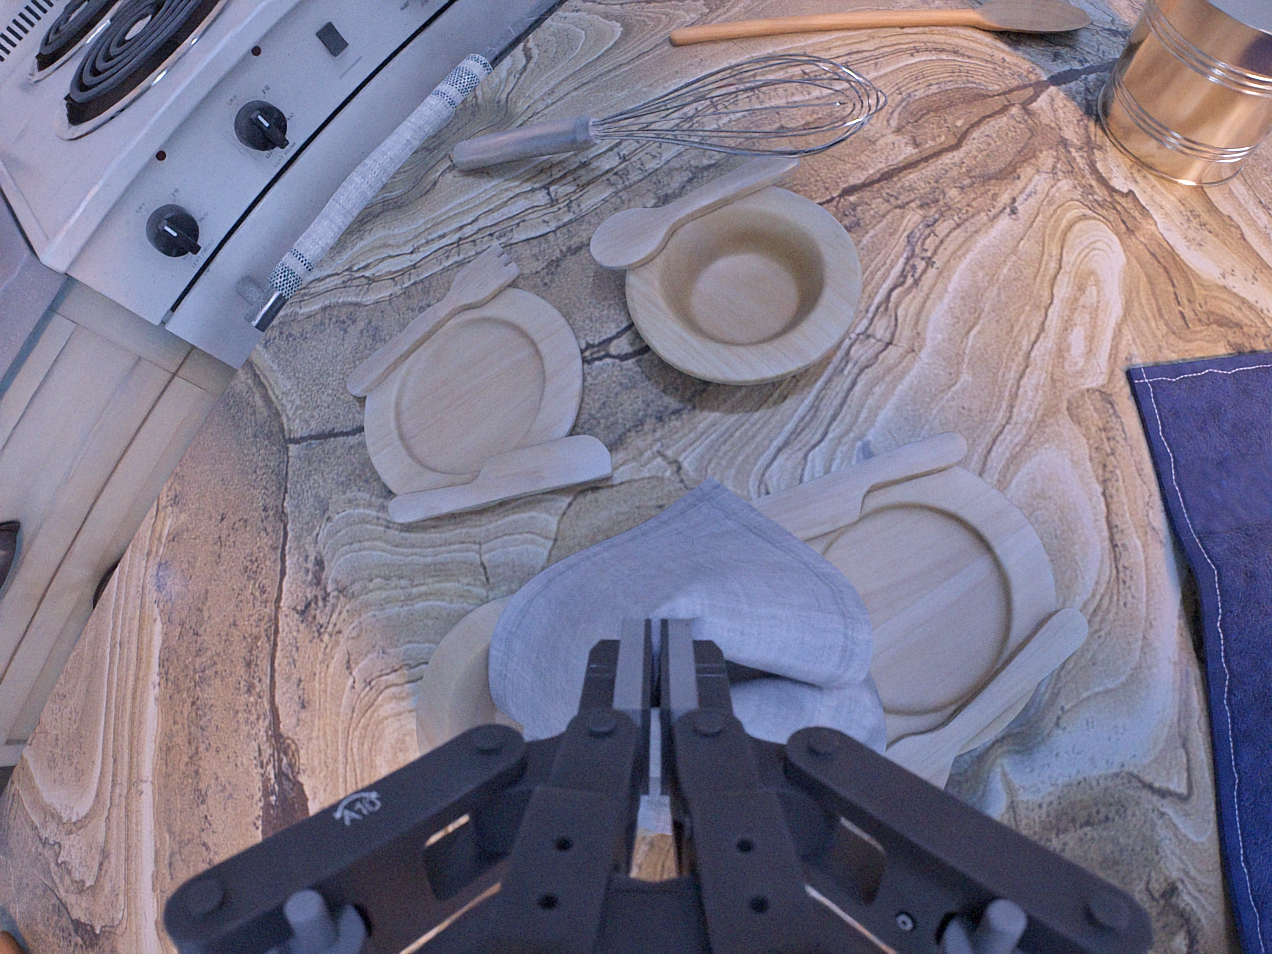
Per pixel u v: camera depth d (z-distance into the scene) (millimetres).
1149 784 205
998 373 271
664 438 300
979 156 306
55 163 370
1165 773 204
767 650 149
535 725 239
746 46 368
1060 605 237
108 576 551
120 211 358
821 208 284
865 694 198
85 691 346
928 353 282
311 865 66
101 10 531
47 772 336
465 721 259
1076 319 269
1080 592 236
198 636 333
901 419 277
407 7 445
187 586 346
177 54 355
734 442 292
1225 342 246
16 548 453
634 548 256
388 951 74
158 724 323
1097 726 218
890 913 75
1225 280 253
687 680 114
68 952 292
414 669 295
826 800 84
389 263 377
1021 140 303
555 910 59
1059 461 253
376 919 72
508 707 255
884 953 57
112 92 432
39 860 318
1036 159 298
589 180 359
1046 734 223
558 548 296
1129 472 243
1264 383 232
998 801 220
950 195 303
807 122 337
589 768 89
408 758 283
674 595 150
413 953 58
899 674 242
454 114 410
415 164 402
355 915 67
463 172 387
